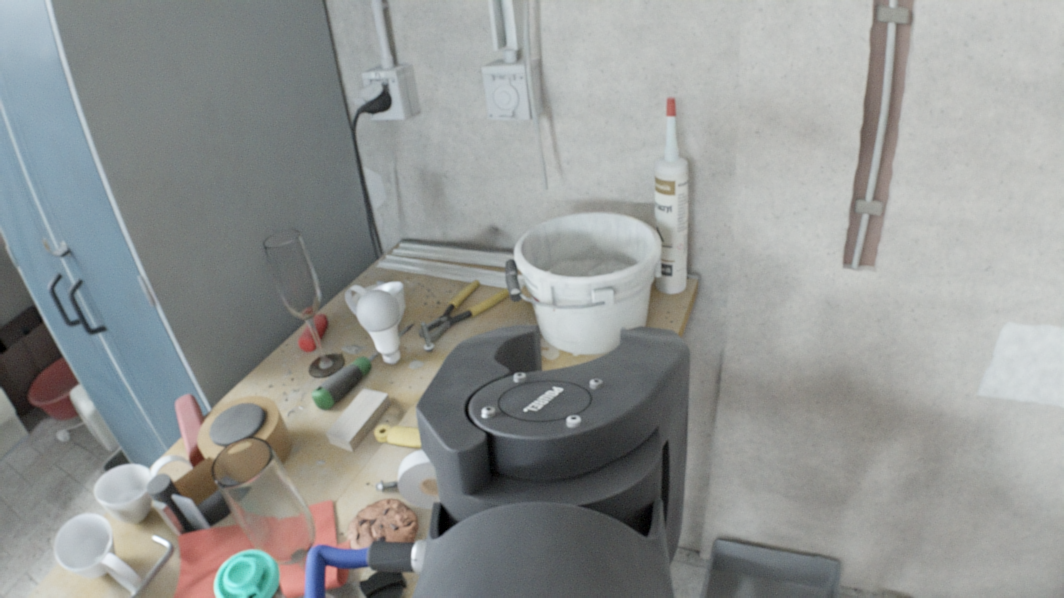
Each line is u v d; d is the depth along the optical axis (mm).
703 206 952
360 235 1191
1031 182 712
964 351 888
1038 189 713
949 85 697
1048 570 1052
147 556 592
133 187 708
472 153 1055
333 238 1117
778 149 840
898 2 680
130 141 691
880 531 1168
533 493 146
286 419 784
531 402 166
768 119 822
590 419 155
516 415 159
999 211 753
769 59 776
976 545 1091
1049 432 894
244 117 870
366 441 742
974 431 956
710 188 931
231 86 834
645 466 156
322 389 783
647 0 806
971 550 1103
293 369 877
